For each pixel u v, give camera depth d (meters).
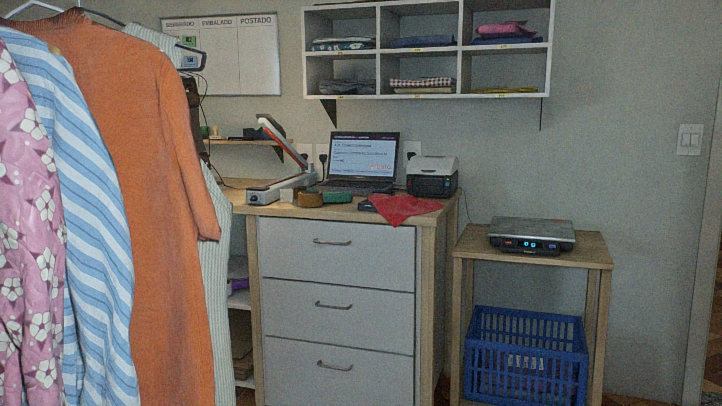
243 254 2.797
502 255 1.916
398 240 1.860
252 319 2.133
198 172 0.656
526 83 2.209
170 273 0.704
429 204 1.942
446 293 2.431
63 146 0.502
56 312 0.511
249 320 2.638
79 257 0.517
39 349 0.487
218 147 2.717
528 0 1.947
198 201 0.650
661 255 2.181
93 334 0.537
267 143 2.455
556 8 2.122
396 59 2.291
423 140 2.386
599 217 2.224
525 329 2.349
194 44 2.625
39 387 0.499
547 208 2.280
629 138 2.132
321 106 2.503
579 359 1.949
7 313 0.489
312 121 2.532
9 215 0.458
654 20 2.030
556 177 2.244
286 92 2.544
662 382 2.277
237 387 2.421
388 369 1.971
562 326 2.359
